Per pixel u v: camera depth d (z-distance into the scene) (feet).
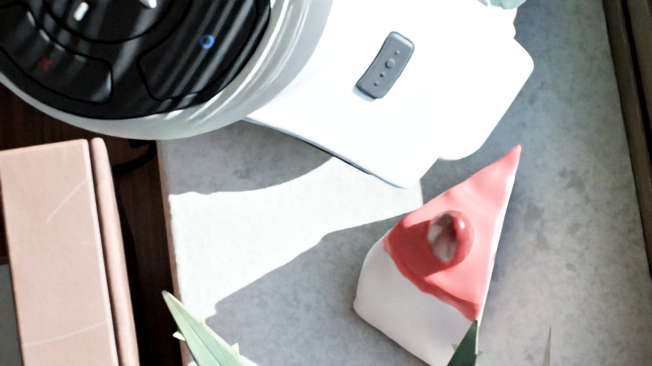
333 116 1.704
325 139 1.712
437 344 2.770
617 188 2.922
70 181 2.791
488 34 1.700
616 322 2.874
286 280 2.896
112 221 2.785
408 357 2.867
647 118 2.841
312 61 1.463
